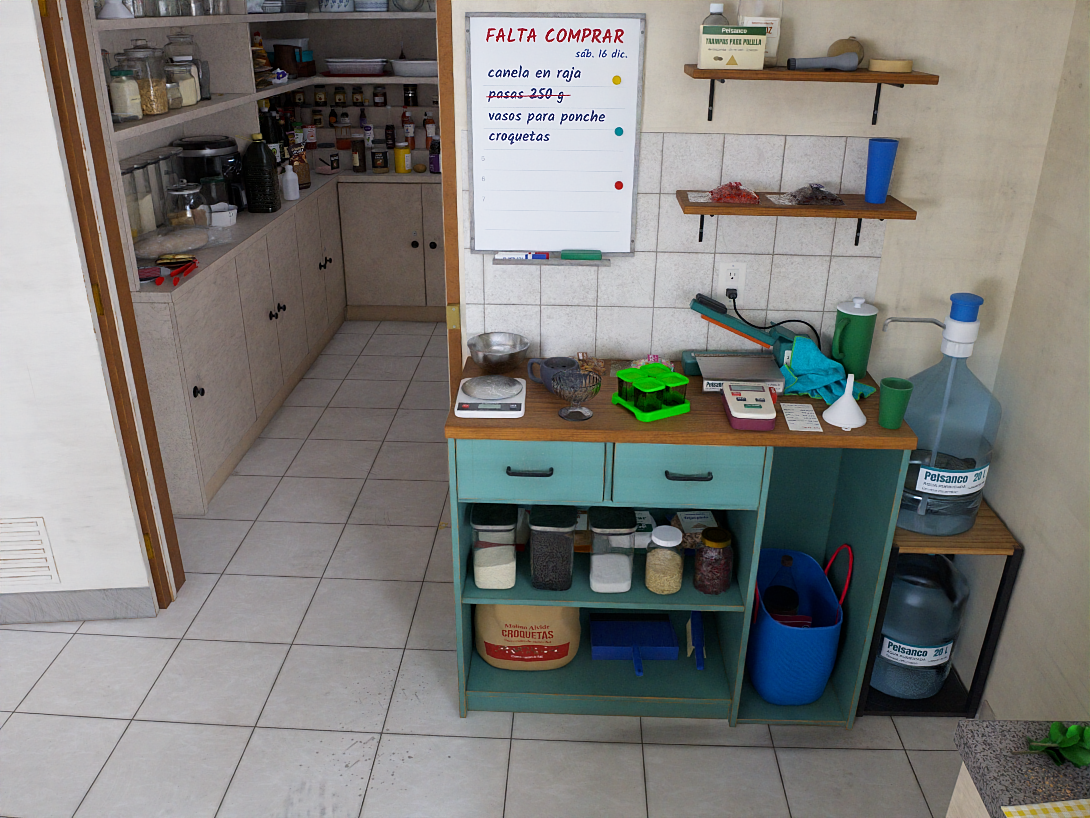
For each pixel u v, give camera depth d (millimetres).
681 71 2117
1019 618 2232
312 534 3280
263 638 2737
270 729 2389
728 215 2252
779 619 2524
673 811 2152
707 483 2086
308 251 4629
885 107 2128
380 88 5264
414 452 3885
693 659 2529
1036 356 2185
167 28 3945
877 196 2096
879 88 2100
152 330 3081
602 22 2068
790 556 2530
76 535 2655
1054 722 1179
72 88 2226
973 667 2483
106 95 2775
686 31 2079
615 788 2217
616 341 2408
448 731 2392
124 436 2599
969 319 2093
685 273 2321
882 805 2162
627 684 2434
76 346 2415
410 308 5447
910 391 1993
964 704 2450
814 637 2296
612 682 2442
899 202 2127
